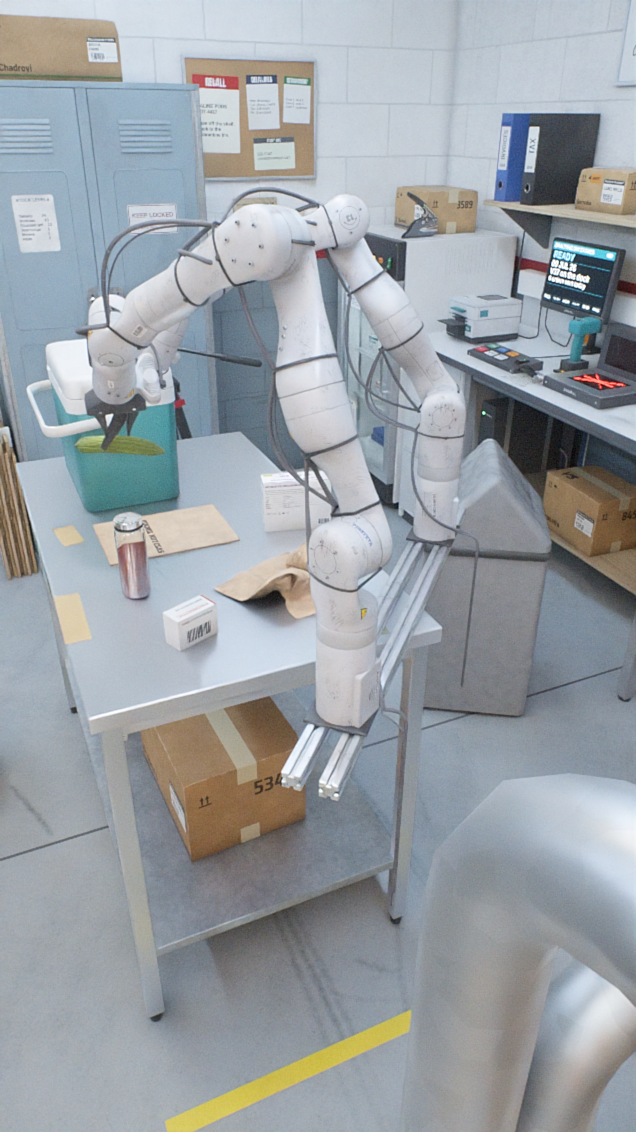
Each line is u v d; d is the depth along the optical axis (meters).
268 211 0.984
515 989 0.137
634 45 2.873
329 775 1.138
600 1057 0.172
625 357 2.787
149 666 1.413
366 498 1.107
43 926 1.948
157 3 3.256
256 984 1.819
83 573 1.701
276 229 0.980
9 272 3.072
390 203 4.037
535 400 2.757
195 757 1.805
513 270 3.718
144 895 1.545
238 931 1.938
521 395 2.822
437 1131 0.163
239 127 3.578
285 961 1.869
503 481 2.259
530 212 3.388
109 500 1.964
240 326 4.004
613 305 3.141
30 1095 1.611
